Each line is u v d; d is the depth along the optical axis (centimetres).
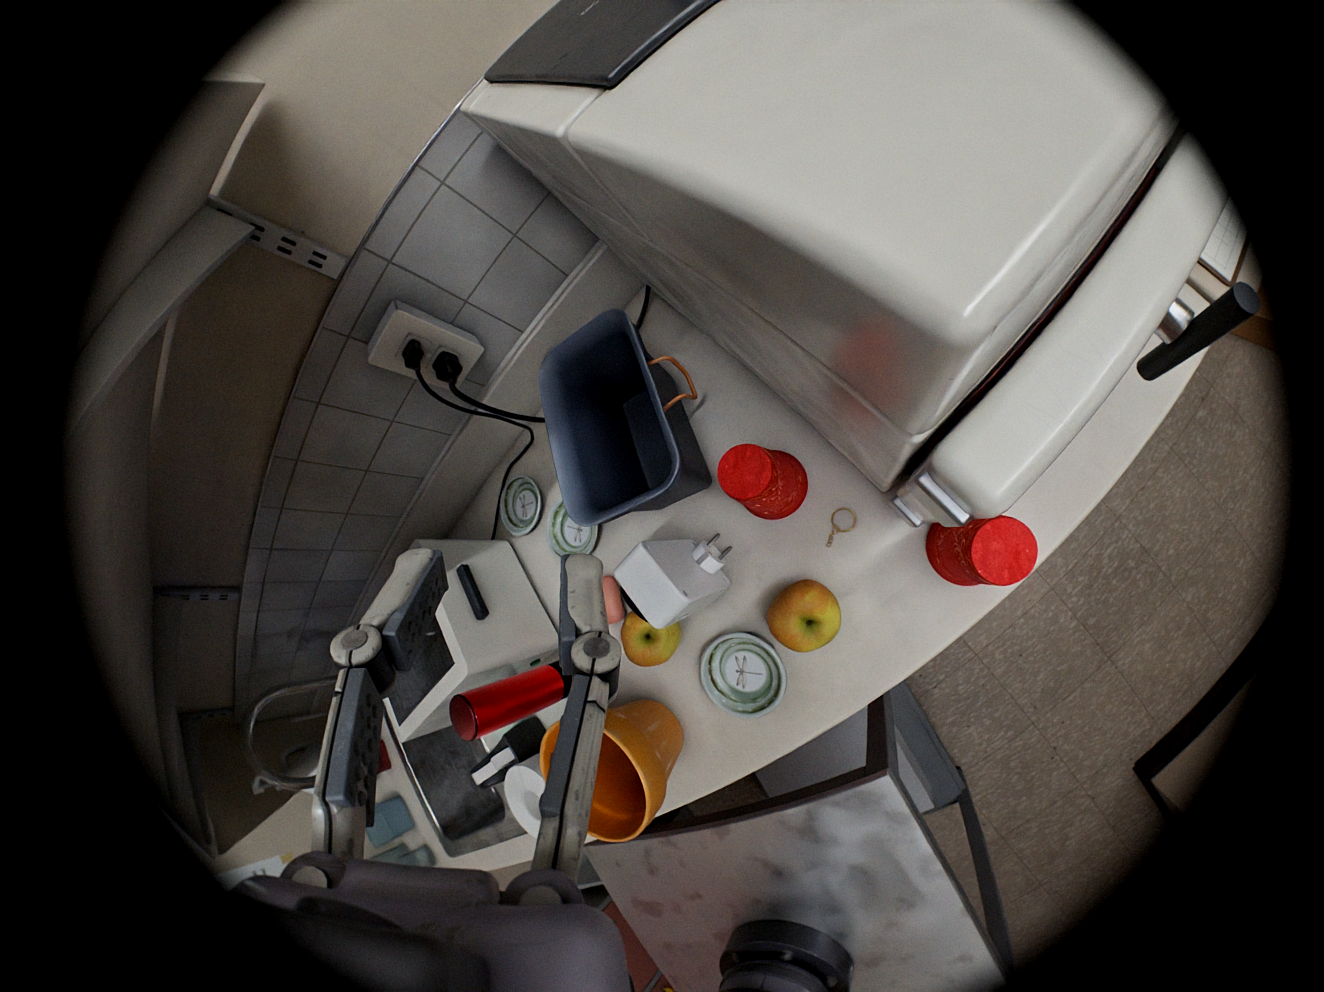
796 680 36.7
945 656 97.0
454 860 58.9
